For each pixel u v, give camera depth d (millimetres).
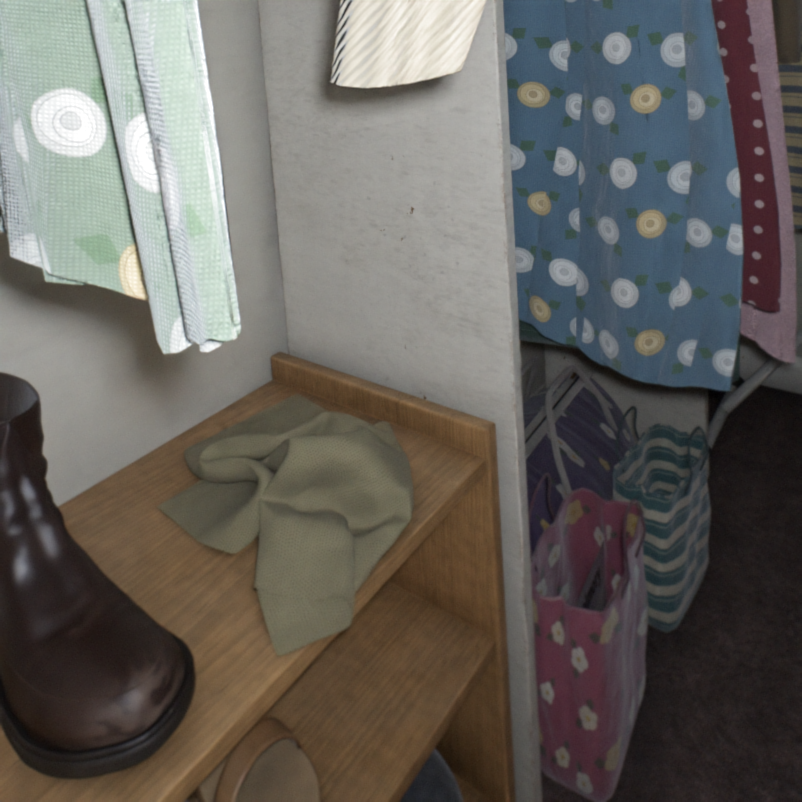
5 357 651
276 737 590
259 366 900
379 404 775
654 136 647
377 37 337
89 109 229
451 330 743
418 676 683
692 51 613
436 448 716
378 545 564
